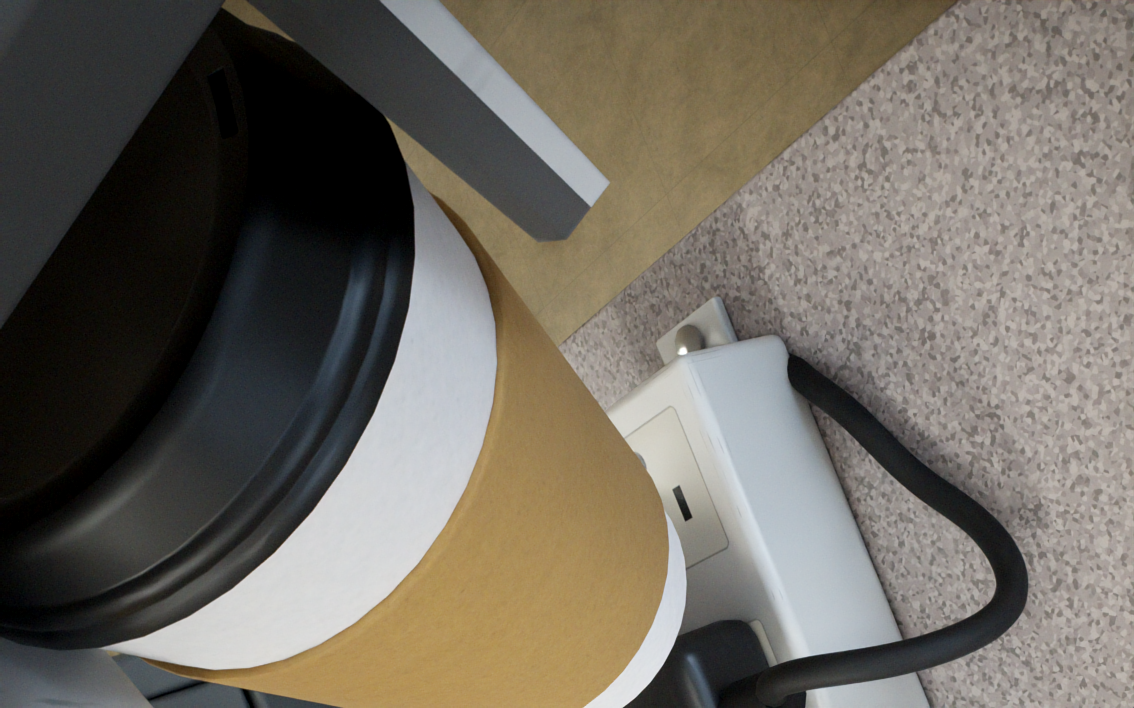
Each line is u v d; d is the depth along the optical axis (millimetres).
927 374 268
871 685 285
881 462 275
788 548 280
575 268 1774
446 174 1913
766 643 282
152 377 115
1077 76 226
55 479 118
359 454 128
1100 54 222
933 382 268
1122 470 243
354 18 97
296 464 122
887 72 253
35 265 78
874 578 292
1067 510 255
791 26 1397
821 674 241
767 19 1417
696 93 1522
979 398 261
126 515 118
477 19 1756
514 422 149
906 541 286
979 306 254
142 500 118
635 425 291
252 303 115
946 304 260
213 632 136
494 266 153
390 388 128
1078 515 253
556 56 1670
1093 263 235
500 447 147
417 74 106
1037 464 256
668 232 1626
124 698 149
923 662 240
